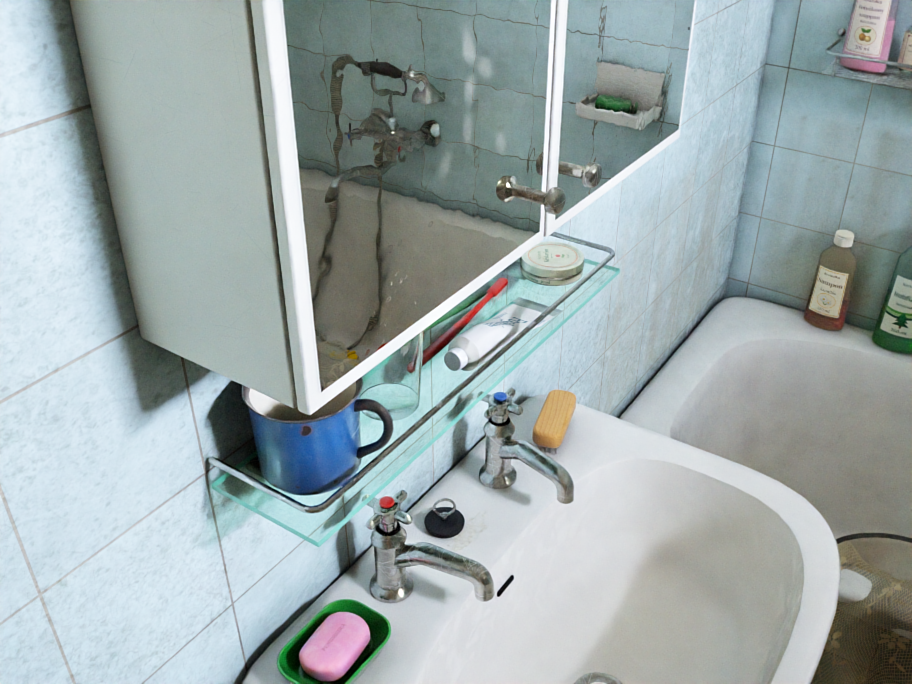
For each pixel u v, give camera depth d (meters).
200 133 0.470
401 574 0.879
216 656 0.783
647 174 1.304
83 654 0.645
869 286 1.725
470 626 0.914
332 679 0.788
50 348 0.544
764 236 1.803
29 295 0.520
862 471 1.803
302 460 0.662
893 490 1.785
